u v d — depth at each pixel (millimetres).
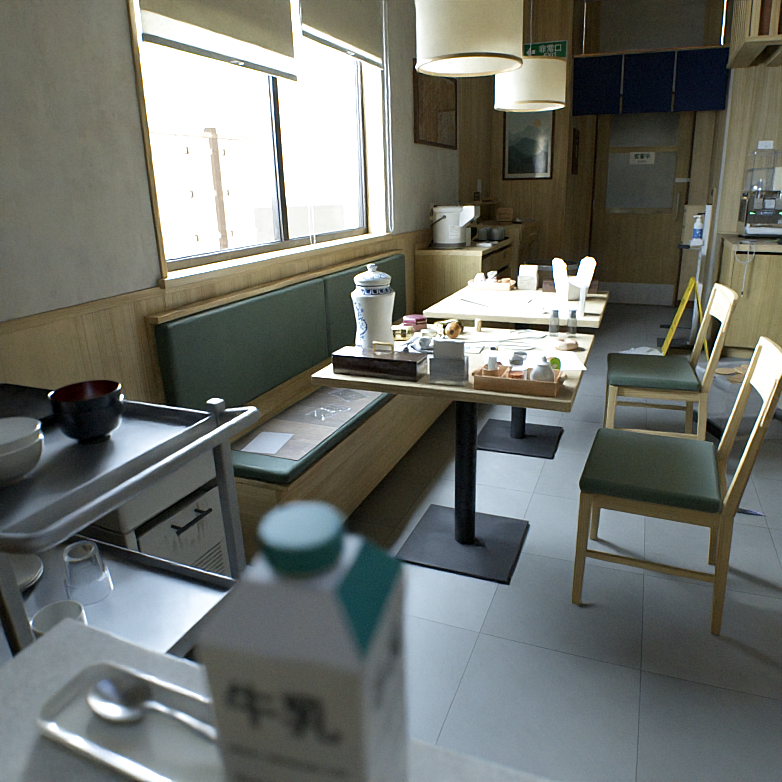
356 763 226
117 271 1666
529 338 2096
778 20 3531
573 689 1504
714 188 5040
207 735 411
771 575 1903
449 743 1365
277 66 2231
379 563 255
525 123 5233
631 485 1634
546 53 4956
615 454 1824
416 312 3960
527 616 1778
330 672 212
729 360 4262
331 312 2707
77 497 761
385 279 1792
